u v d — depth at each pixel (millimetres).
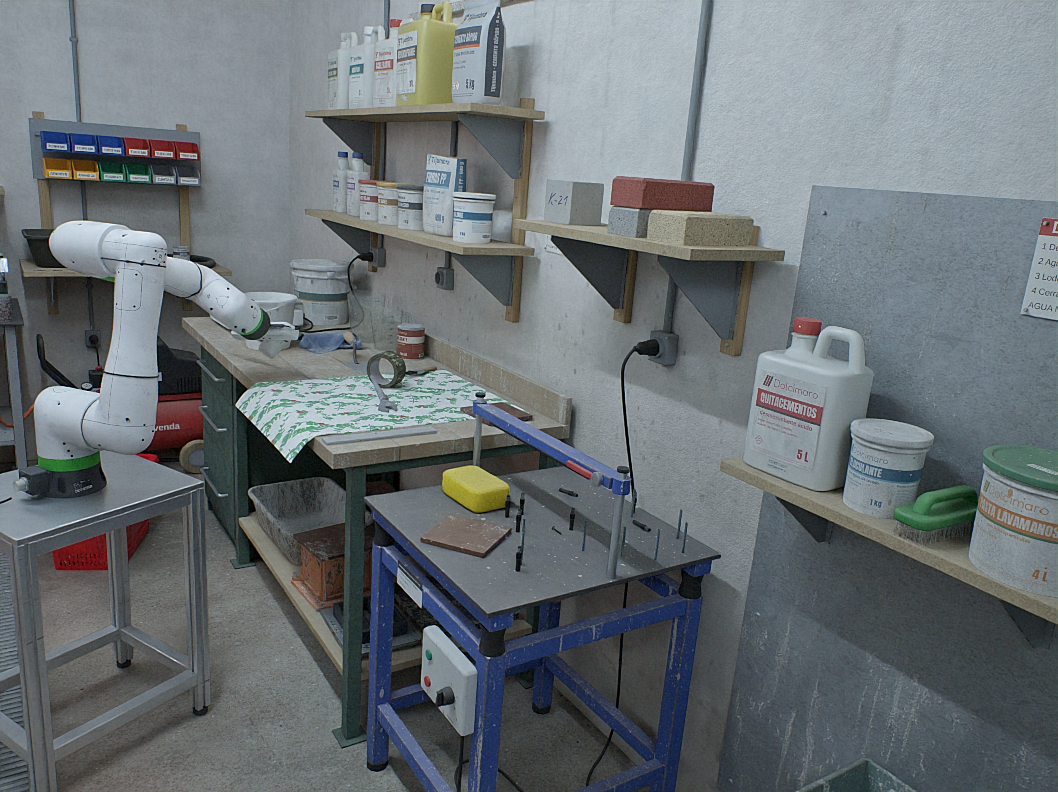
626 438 2019
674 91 1932
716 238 1638
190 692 2308
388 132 3278
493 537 1806
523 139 2431
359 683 2235
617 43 2086
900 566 1533
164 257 1929
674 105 1935
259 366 2736
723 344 1831
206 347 3065
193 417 3988
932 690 1499
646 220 1696
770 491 1521
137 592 2933
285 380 2592
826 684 1696
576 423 2367
